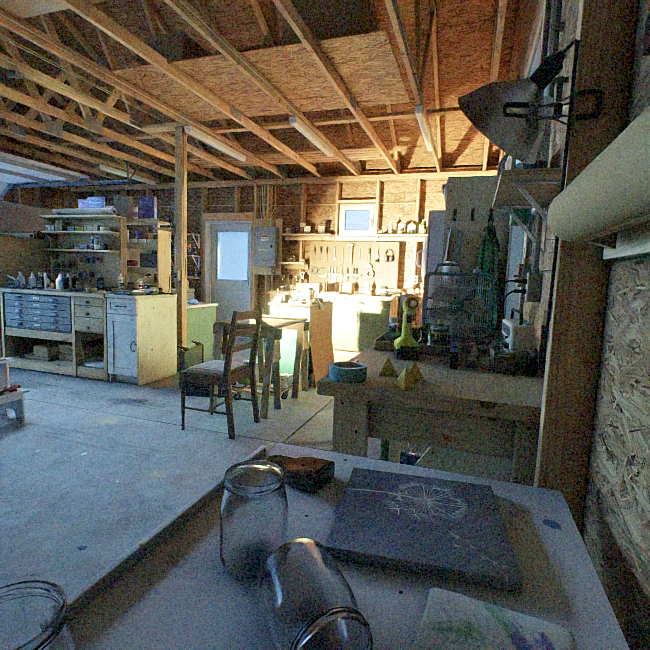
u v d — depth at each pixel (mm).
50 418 3277
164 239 5034
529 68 2469
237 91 3869
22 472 2411
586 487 856
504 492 792
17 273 4954
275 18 3673
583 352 835
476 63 4767
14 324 4735
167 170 6946
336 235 6732
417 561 563
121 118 4466
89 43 5428
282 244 7191
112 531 1903
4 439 2854
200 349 4374
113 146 7304
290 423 3362
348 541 599
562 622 493
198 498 700
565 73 1411
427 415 1080
